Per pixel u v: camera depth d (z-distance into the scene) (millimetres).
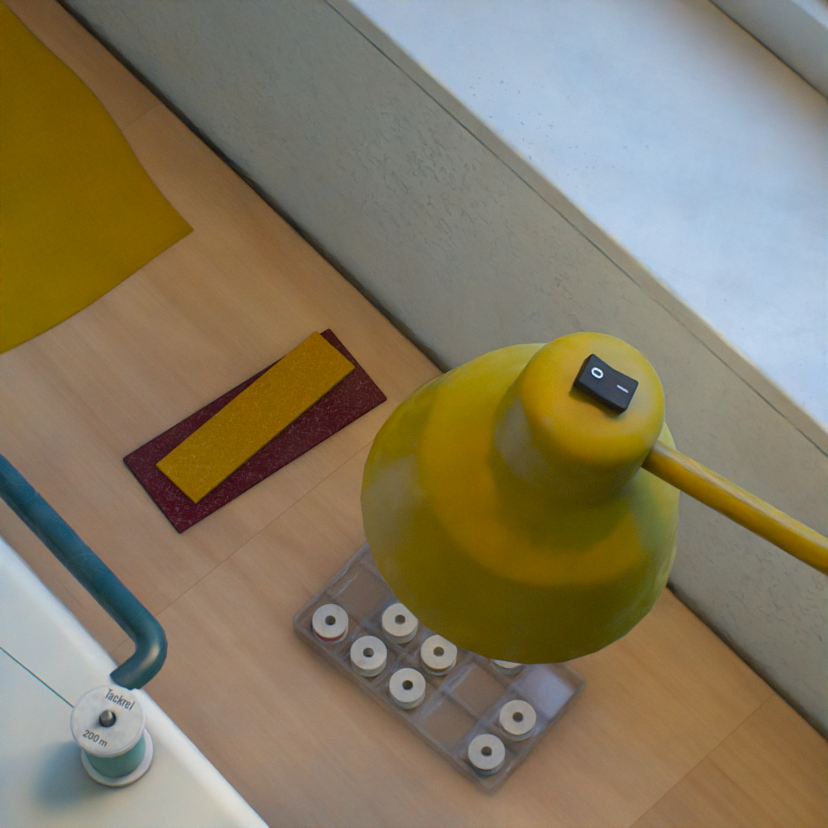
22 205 1430
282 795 1264
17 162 1444
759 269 1110
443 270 1307
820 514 1132
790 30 1145
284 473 1352
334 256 1430
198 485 1340
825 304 1102
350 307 1404
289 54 1281
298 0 1225
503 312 1278
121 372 1379
